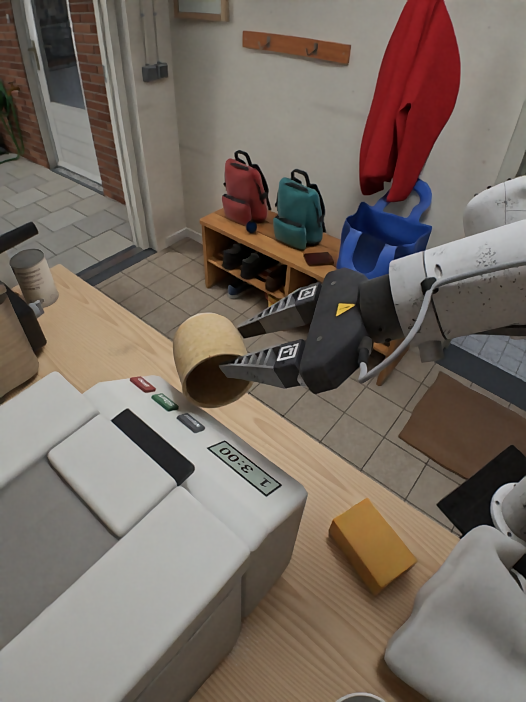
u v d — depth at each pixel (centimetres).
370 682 44.2
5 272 196.8
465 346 215.6
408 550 51.6
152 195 246.9
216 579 25.8
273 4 159.1
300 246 192.7
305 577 52.9
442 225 166.8
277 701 42.9
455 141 145.5
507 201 33.0
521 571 58.3
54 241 280.9
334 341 33.2
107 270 256.6
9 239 69.3
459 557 46.7
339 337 33.2
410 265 31.7
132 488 30.0
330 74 161.9
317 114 176.0
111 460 31.6
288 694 43.4
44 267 85.9
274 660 45.9
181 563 26.4
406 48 127.4
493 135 135.7
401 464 165.6
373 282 34.4
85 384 75.0
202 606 24.8
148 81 202.5
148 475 30.8
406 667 41.0
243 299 239.1
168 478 30.7
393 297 31.6
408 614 49.5
